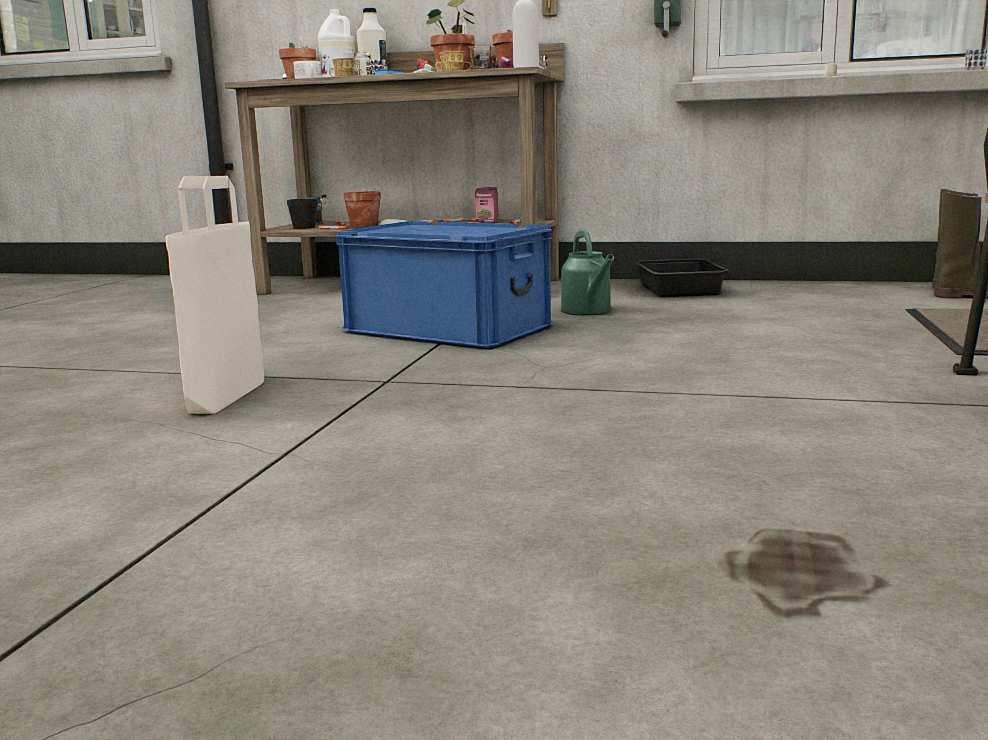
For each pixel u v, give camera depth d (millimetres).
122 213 4387
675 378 2242
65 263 4535
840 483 1541
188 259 1948
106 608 1191
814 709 939
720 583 1209
